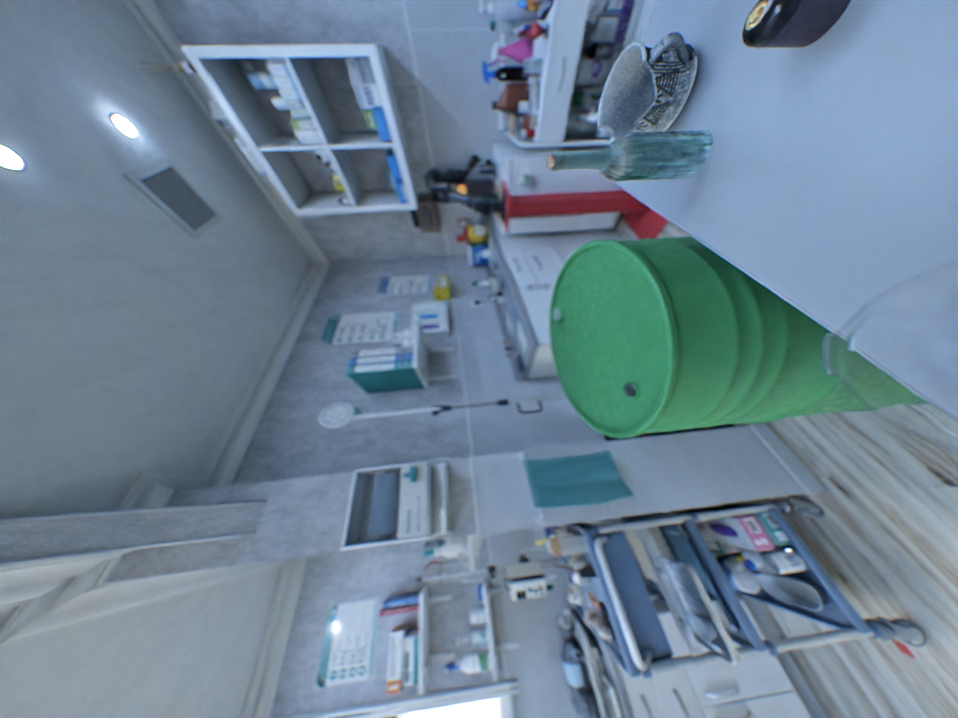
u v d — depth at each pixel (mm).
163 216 1188
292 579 1610
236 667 1251
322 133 1413
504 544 1742
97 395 897
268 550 879
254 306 1630
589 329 680
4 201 767
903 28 191
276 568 1555
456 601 1566
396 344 1549
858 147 220
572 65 1211
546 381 1587
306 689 1353
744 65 290
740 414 506
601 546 889
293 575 1622
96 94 1015
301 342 1824
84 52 998
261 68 1406
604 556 869
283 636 1465
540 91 1321
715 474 1022
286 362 1706
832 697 1058
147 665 950
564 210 1545
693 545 988
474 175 1969
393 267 2456
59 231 866
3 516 692
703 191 358
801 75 247
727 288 421
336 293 2195
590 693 1237
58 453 796
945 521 731
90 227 942
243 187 1686
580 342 746
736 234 324
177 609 1060
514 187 1627
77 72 970
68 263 876
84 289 904
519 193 1662
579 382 796
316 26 1307
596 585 974
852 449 894
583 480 930
